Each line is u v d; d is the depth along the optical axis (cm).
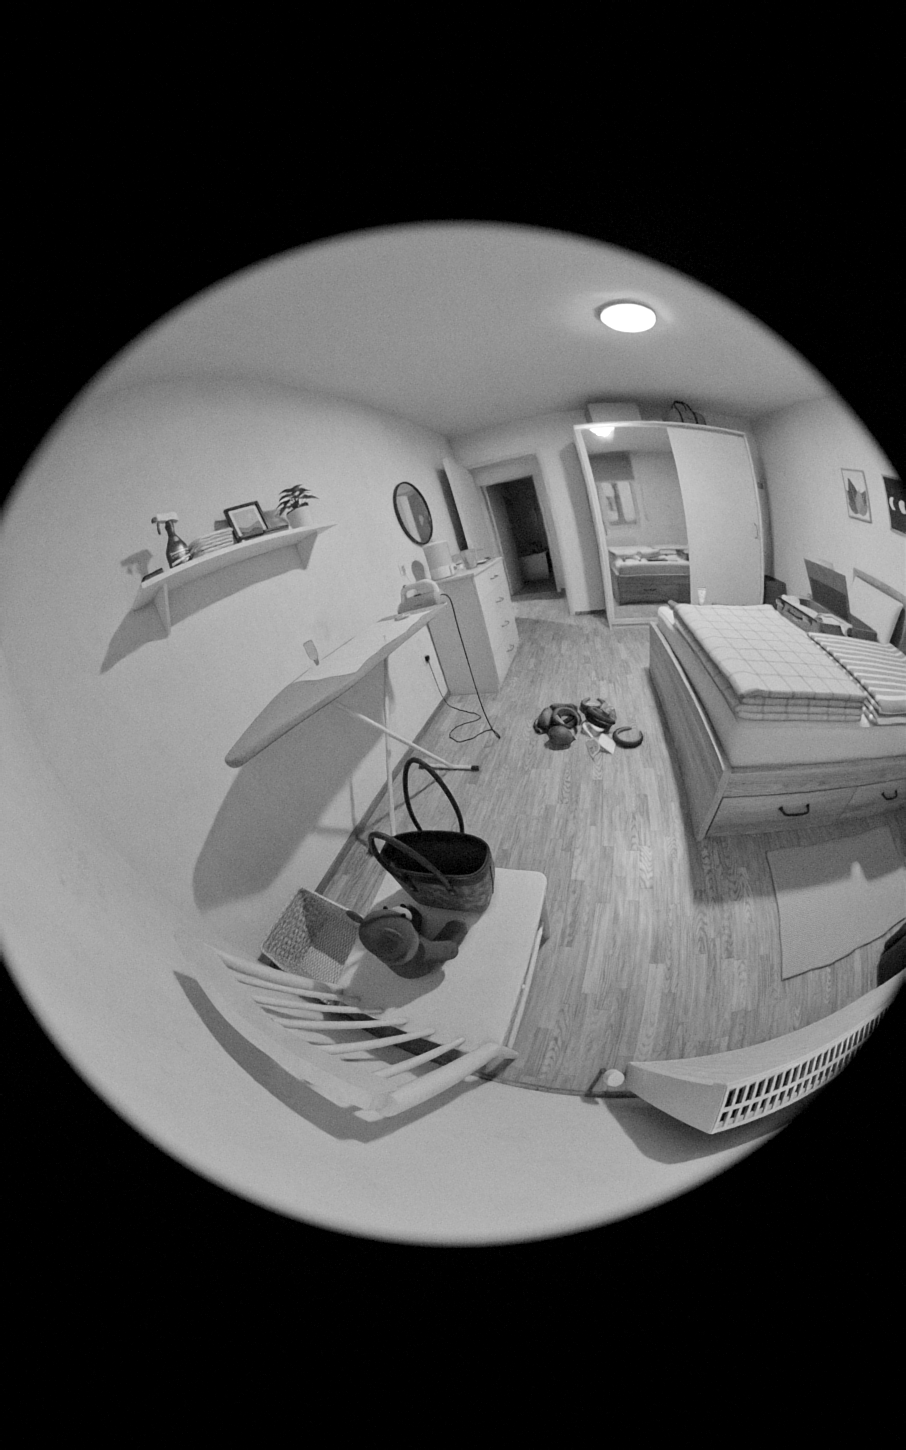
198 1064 9.3
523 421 220.4
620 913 88.2
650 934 77.6
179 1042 10.3
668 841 102.9
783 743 64.8
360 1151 8.2
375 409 143.3
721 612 114.9
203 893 75.8
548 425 215.7
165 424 35.1
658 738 150.1
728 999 45.7
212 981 20.0
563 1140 14.8
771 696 62.8
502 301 39.5
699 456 144.0
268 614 106.3
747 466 122.2
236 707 96.0
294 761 121.2
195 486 61.8
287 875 112.2
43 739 28.2
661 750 142.6
